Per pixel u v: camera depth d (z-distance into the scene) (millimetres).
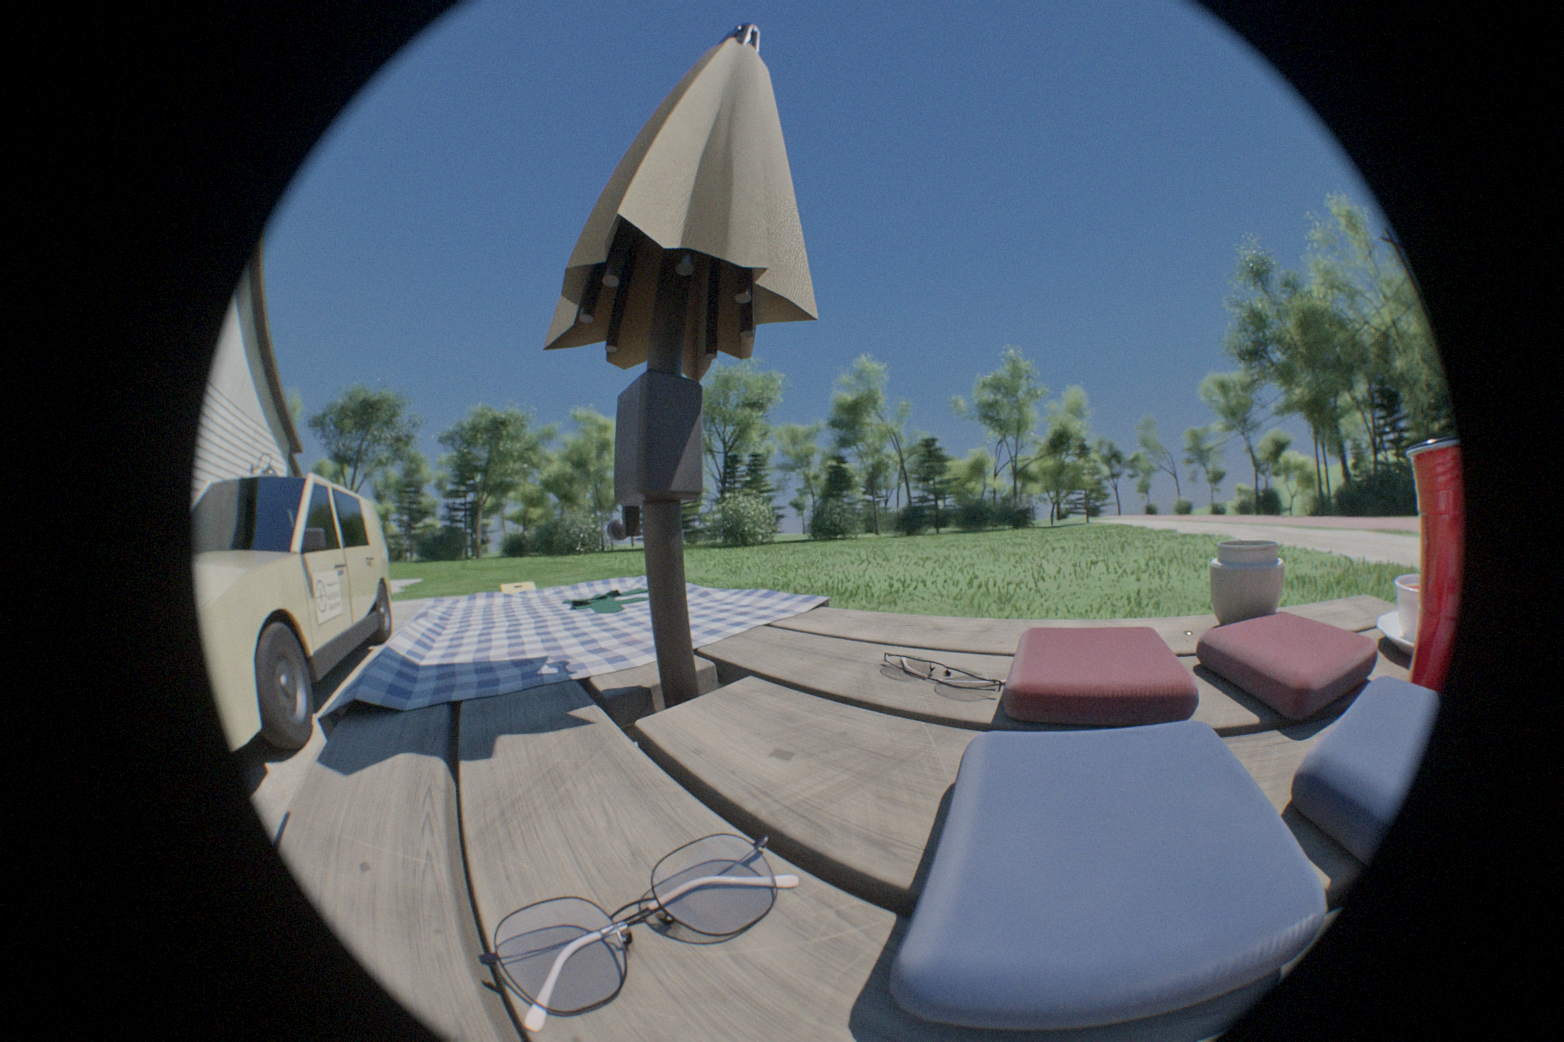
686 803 146
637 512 355
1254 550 183
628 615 608
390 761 77
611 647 410
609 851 99
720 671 394
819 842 123
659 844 112
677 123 184
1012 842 78
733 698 285
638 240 326
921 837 120
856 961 59
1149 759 90
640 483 266
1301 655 80
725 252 233
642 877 89
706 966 53
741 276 280
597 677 308
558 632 461
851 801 152
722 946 63
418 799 68
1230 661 141
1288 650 95
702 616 606
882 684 302
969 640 394
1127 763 95
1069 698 178
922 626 477
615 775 159
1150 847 50
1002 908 53
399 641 226
